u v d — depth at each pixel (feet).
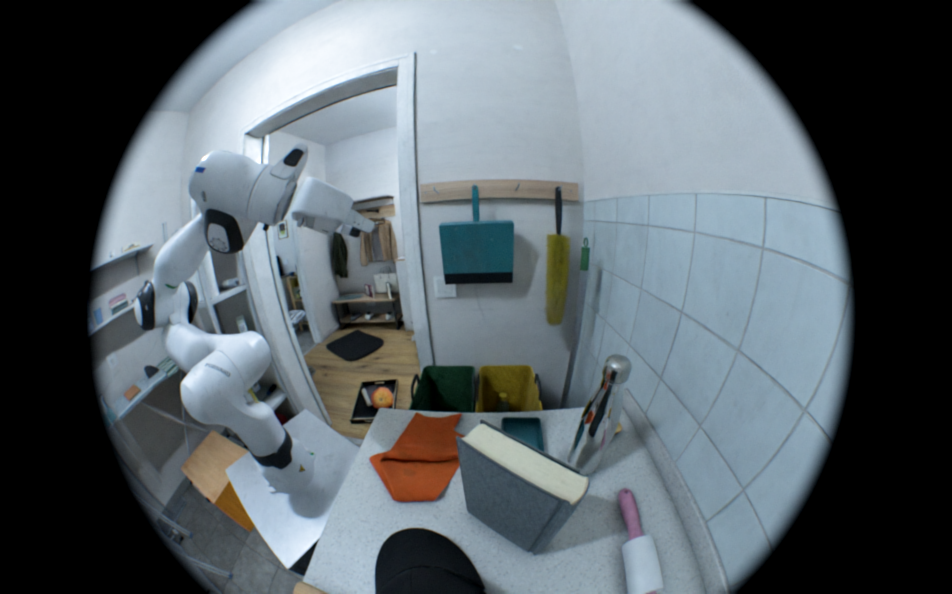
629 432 1.459
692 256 0.973
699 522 0.543
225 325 3.560
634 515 0.798
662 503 0.852
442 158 2.406
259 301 3.215
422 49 1.756
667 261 1.216
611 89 1.270
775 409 0.367
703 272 0.897
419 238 2.766
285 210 0.907
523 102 2.064
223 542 1.326
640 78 0.866
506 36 1.628
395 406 5.881
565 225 2.630
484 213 2.643
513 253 2.587
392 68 1.877
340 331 10.418
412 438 1.534
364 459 1.397
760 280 0.508
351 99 4.790
